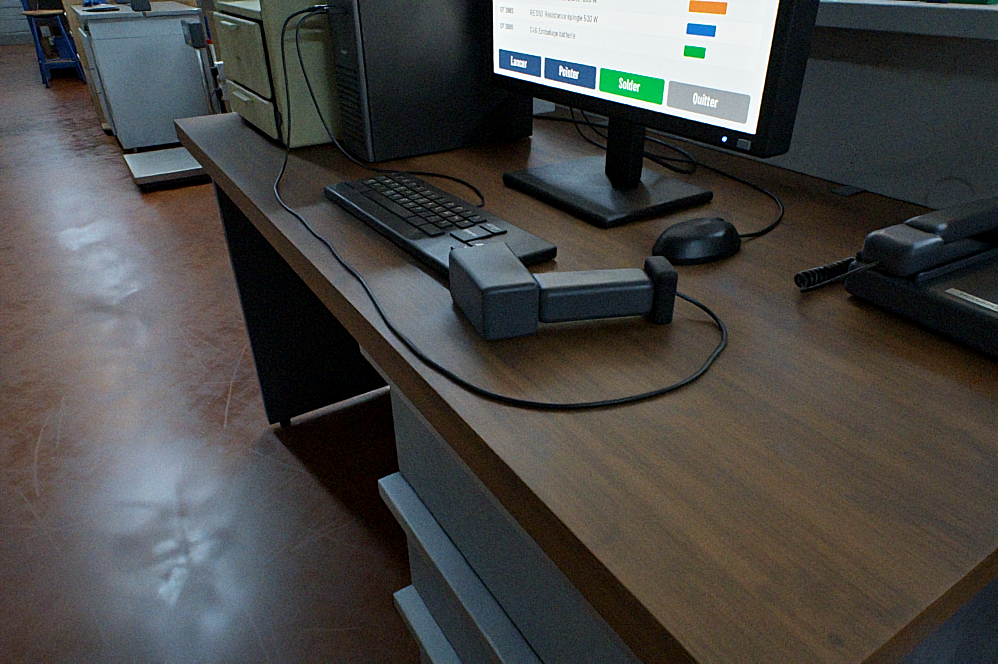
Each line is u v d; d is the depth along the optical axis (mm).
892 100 806
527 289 522
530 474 404
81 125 4690
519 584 542
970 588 355
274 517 1396
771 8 584
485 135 1079
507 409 461
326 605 1205
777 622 313
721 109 658
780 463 410
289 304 1528
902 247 542
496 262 557
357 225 778
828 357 515
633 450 422
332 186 858
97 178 3558
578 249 708
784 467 406
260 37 1012
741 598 325
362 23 903
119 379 1859
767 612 318
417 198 802
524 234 704
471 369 506
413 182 860
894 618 314
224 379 1853
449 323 570
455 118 1038
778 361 511
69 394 1798
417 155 1045
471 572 630
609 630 379
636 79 743
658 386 484
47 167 3757
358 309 594
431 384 489
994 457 412
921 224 564
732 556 347
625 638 345
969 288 538
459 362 515
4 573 1277
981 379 486
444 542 663
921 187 805
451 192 881
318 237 741
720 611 319
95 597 1226
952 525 364
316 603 1209
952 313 522
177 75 3684
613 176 884
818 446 423
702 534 361
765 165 974
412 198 802
